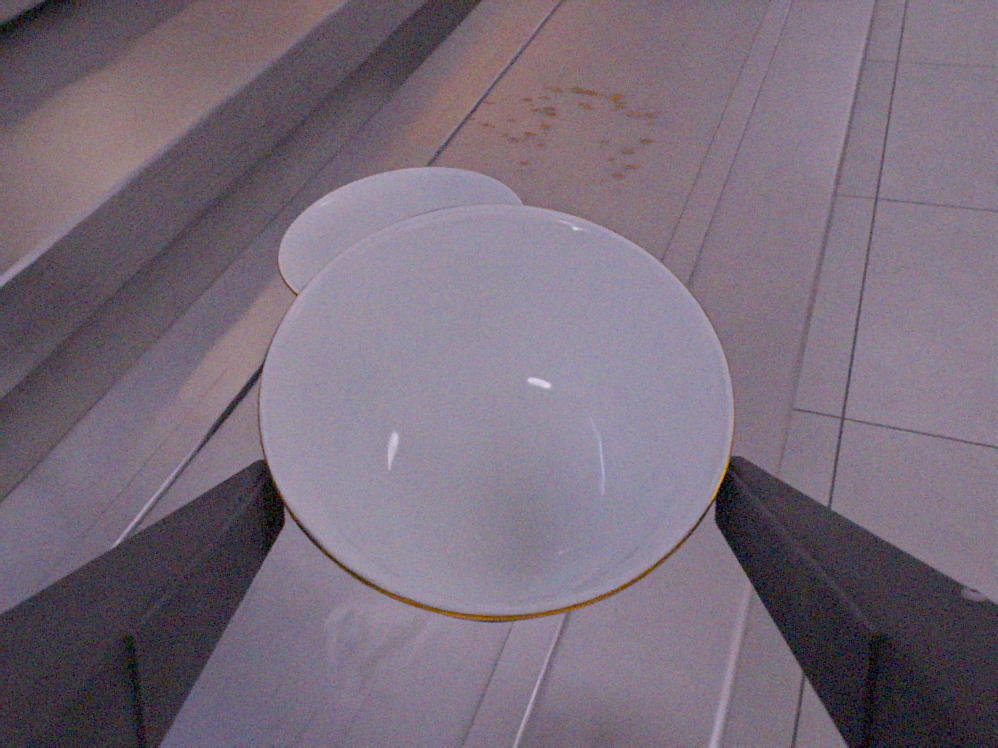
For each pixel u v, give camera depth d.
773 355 0.315
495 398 0.212
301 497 0.153
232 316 0.371
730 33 0.517
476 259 0.191
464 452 0.204
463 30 0.568
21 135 0.400
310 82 0.465
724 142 0.422
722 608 0.244
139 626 0.100
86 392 0.373
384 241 0.181
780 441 0.287
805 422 1.386
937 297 1.563
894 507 1.250
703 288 0.348
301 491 0.155
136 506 0.295
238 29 0.466
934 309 1.541
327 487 0.175
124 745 0.097
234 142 0.417
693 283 0.351
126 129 0.392
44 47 0.481
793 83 0.463
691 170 0.412
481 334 0.208
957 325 1.505
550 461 0.203
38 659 0.091
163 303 0.406
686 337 0.173
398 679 0.240
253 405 0.329
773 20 0.516
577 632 0.244
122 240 0.362
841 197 1.821
